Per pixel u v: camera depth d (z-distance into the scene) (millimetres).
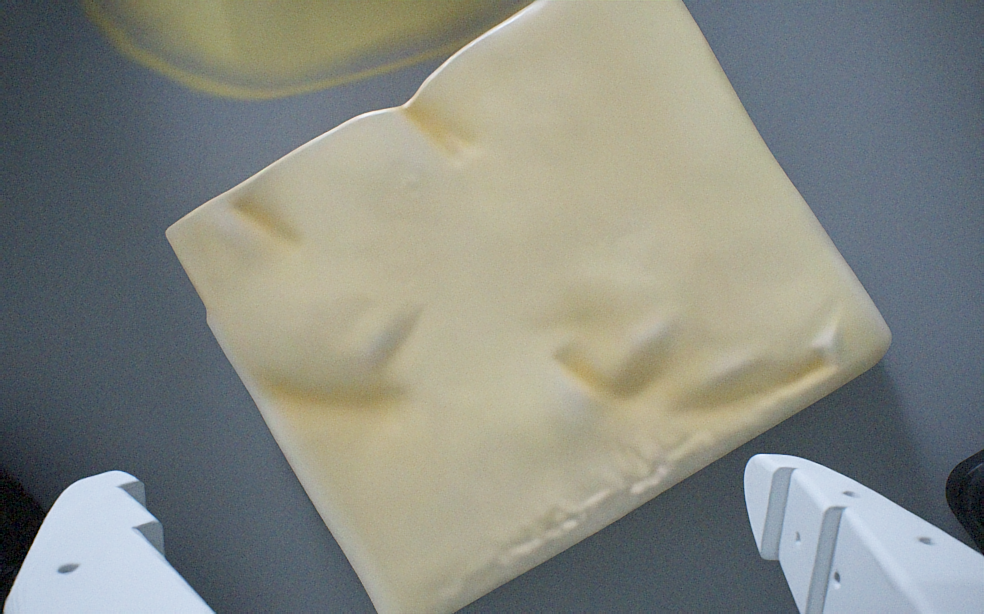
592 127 155
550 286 155
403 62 182
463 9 182
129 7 191
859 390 170
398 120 159
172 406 187
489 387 155
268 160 186
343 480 159
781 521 100
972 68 169
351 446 160
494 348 156
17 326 192
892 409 169
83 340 190
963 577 76
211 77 188
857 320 149
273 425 162
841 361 149
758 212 151
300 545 183
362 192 159
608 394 154
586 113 155
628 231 154
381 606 158
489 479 155
